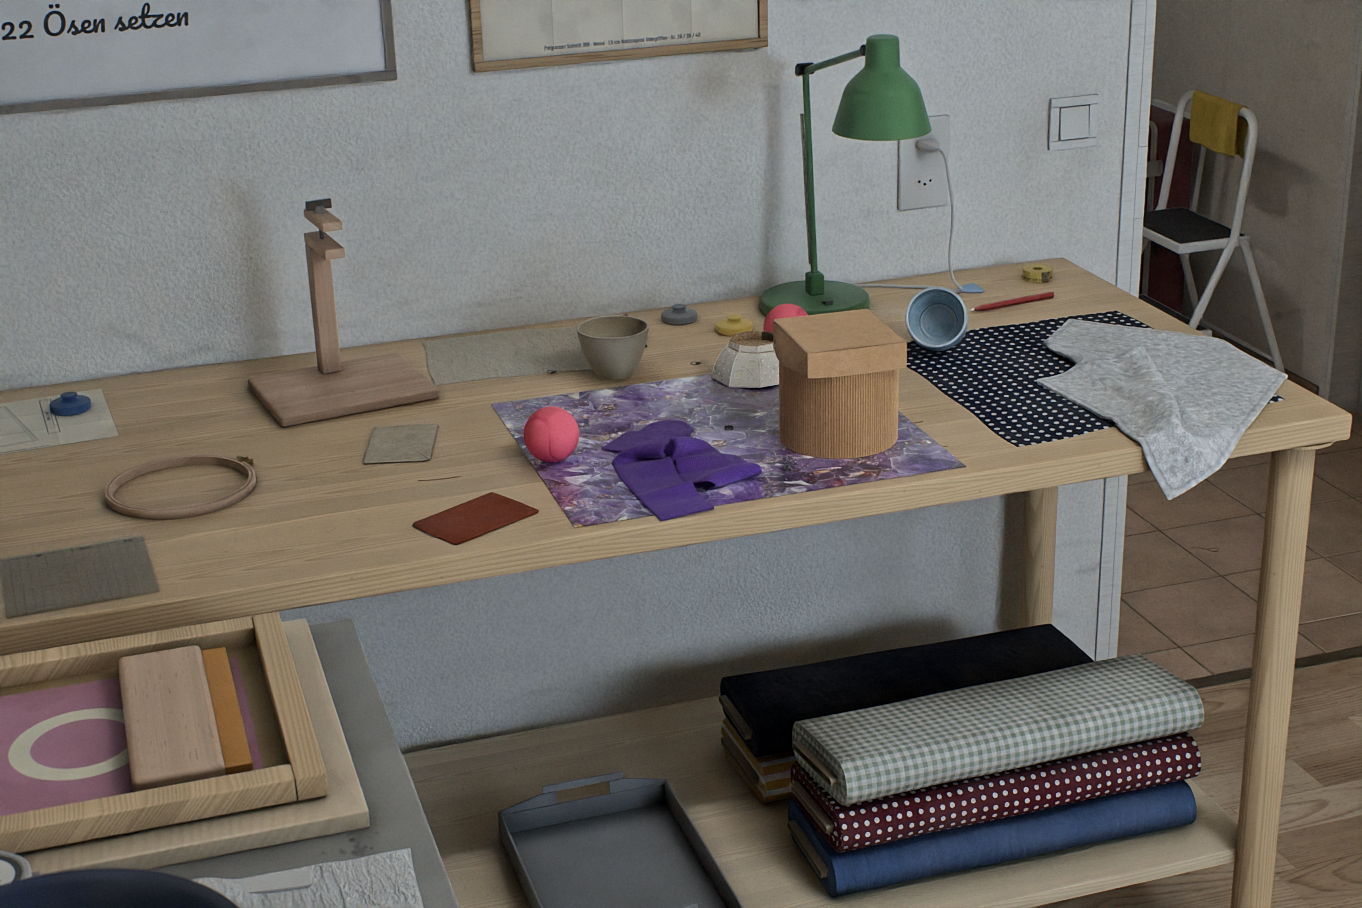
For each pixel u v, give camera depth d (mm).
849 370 2396
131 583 2169
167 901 1248
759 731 2922
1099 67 3141
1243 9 5087
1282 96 4977
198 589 2150
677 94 2940
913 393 2653
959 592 3412
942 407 2601
